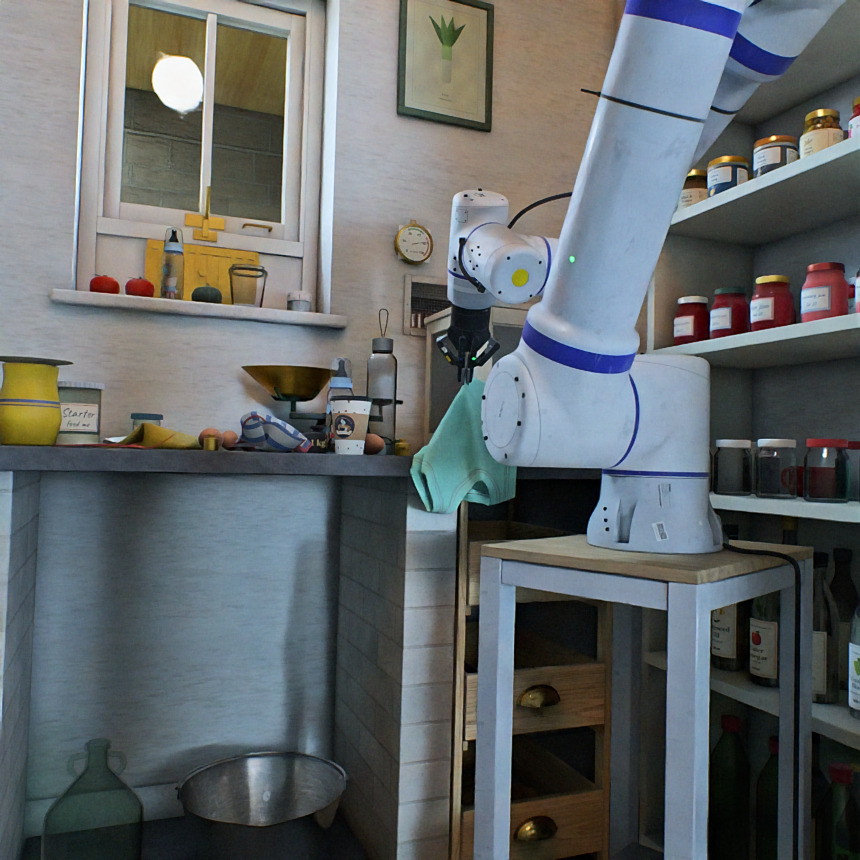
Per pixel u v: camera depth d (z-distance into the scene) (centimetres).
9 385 144.5
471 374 156.0
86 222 194.9
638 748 142.7
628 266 98.3
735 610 153.5
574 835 168.4
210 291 191.1
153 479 185.2
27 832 172.2
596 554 107.6
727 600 100.1
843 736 121.6
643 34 88.2
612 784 142.3
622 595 100.0
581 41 232.8
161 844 170.7
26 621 159.5
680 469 112.9
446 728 157.6
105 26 197.6
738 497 145.7
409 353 210.0
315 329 200.6
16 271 175.5
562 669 168.3
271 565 195.0
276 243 212.4
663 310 171.0
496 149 221.3
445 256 214.7
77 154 181.0
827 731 124.3
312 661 198.2
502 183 221.8
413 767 154.7
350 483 194.1
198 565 188.5
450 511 151.3
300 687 196.9
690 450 113.5
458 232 139.2
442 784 156.9
